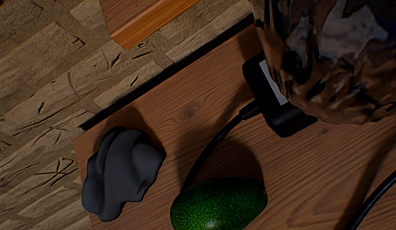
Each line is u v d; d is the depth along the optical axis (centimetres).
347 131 39.8
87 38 46.3
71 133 58.6
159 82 56.0
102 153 47.8
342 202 37.9
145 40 49.1
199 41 52.0
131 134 48.0
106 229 48.1
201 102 48.1
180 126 48.3
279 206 40.3
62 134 58.2
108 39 47.4
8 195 65.9
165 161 47.6
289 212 39.7
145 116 51.0
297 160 41.0
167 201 45.8
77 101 53.8
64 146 60.5
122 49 48.9
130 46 27.3
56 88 50.4
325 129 40.8
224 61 48.6
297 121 39.1
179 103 49.4
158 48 51.2
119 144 47.1
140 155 46.6
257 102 40.5
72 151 62.3
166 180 46.8
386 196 36.5
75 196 73.0
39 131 56.2
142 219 46.5
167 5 25.6
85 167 52.5
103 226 48.4
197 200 37.5
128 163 46.7
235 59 48.0
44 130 56.4
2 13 40.1
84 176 52.1
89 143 53.5
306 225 38.7
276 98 39.2
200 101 48.2
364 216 36.1
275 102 39.1
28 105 51.3
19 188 65.3
